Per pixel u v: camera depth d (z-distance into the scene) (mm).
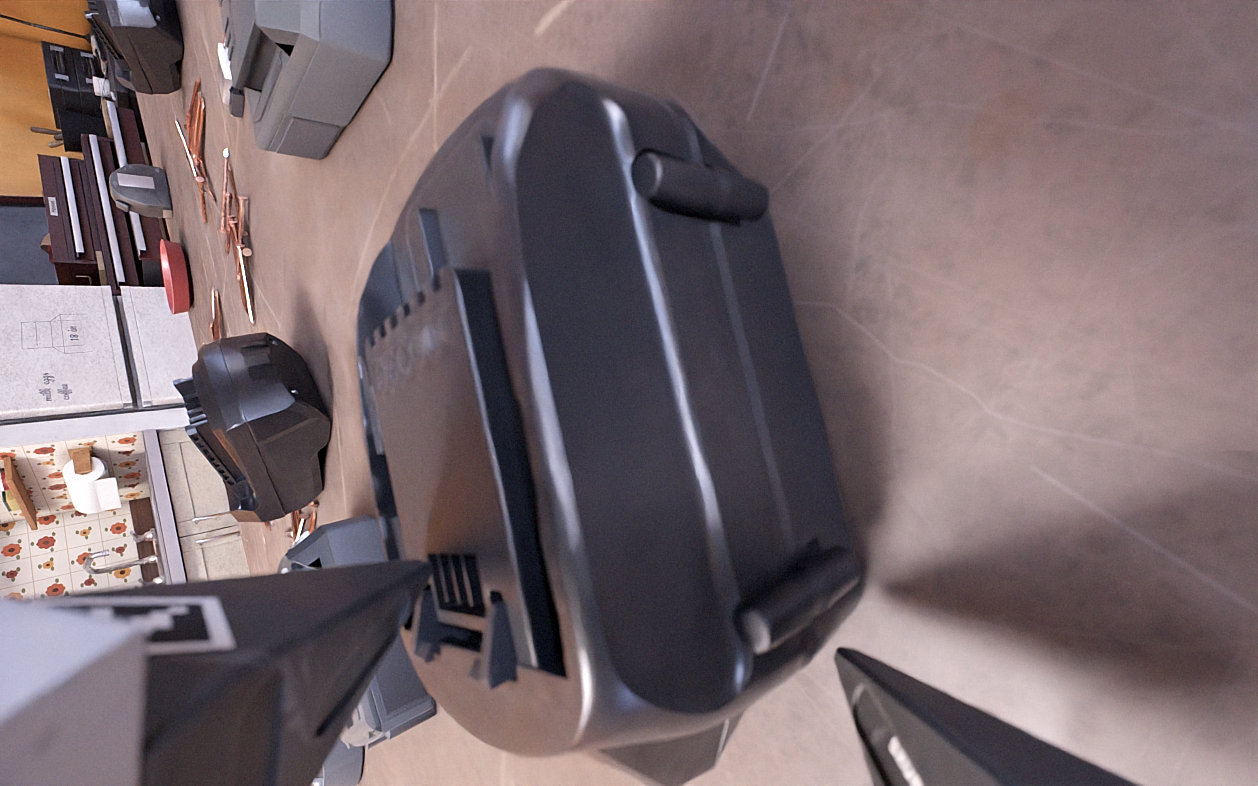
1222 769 76
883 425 103
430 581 101
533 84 81
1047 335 84
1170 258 73
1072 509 84
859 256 103
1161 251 74
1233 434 71
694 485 83
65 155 2982
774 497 94
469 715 95
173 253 770
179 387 344
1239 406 70
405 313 94
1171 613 78
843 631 115
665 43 129
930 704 77
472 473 83
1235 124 68
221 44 442
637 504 75
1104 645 84
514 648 80
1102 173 77
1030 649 91
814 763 124
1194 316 72
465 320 80
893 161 96
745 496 88
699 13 121
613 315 79
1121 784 62
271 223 418
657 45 131
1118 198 76
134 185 817
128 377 2088
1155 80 72
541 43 161
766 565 88
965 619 97
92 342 2028
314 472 384
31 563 2097
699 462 83
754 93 114
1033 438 87
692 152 97
